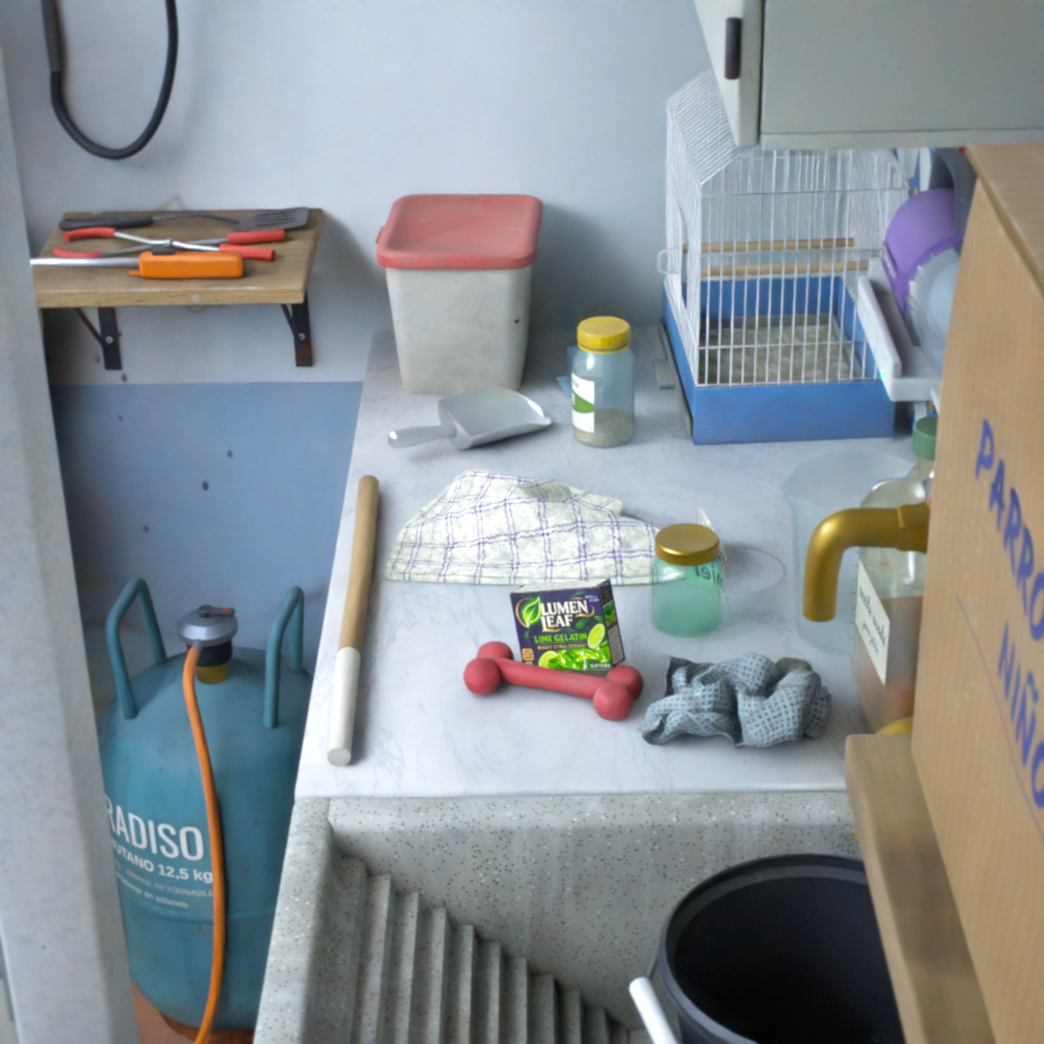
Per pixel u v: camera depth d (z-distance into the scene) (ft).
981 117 4.503
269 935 8.133
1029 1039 1.655
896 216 5.383
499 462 6.966
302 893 4.936
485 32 7.506
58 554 2.469
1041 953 1.635
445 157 7.728
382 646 5.929
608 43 7.523
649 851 5.215
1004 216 1.689
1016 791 1.697
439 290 7.229
